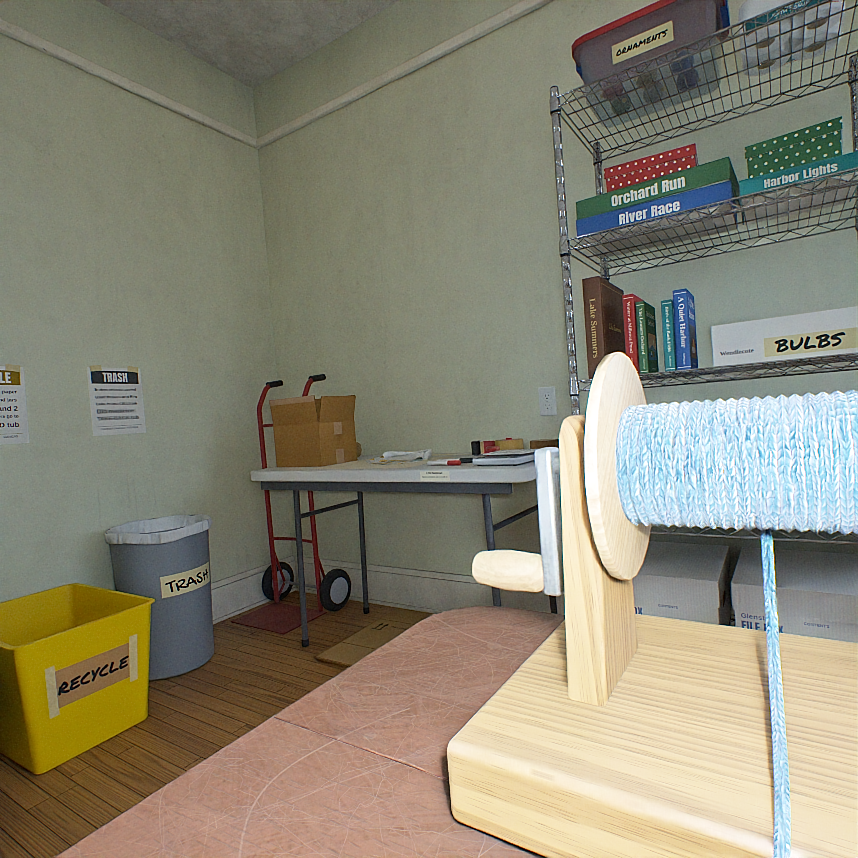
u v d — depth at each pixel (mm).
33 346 2018
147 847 200
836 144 1283
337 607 2592
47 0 2111
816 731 185
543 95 2069
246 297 2837
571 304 1578
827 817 148
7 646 1444
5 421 1934
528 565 246
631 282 1942
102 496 2197
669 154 1485
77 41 2197
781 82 1664
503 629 374
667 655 247
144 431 2352
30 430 1998
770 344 1347
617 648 225
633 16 1480
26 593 1965
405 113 2413
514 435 2233
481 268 2262
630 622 245
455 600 2426
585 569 214
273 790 227
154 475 2381
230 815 214
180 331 2516
